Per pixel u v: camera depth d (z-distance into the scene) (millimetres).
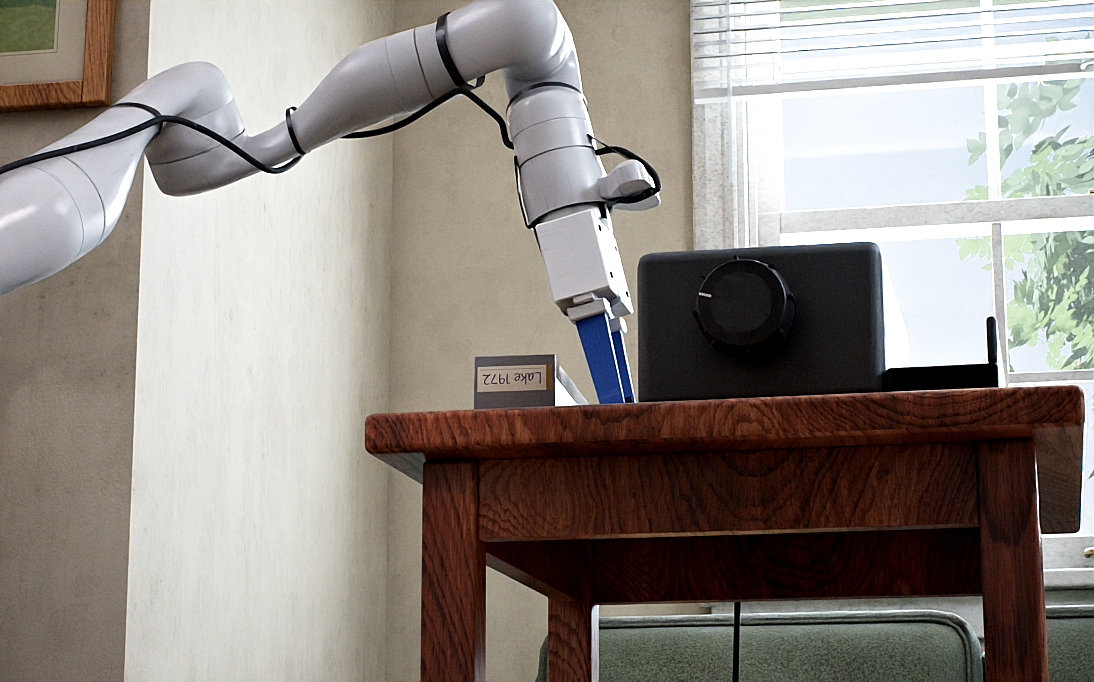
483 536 1465
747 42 3319
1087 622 2858
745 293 1459
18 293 2492
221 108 2059
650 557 1823
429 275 3412
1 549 2432
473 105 3455
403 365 3390
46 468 2441
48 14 2547
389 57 2034
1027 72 3222
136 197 2487
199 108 2044
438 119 3462
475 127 3447
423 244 3424
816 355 1484
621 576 1825
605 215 1990
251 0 2865
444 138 3453
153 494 2475
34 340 2476
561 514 1458
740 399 1413
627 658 2941
